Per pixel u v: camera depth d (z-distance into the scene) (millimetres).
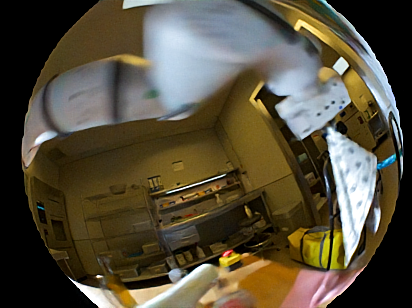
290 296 155
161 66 102
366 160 139
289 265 975
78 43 572
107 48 903
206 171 2976
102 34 707
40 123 77
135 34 942
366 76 479
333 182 2119
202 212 2315
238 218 2689
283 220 1428
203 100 167
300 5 89
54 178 1632
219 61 80
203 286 256
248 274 348
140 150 2774
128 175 2477
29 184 576
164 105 184
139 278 1252
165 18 55
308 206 1453
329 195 541
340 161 185
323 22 80
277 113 4155
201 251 1726
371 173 123
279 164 1858
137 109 166
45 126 88
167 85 128
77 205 1817
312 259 713
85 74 101
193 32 61
